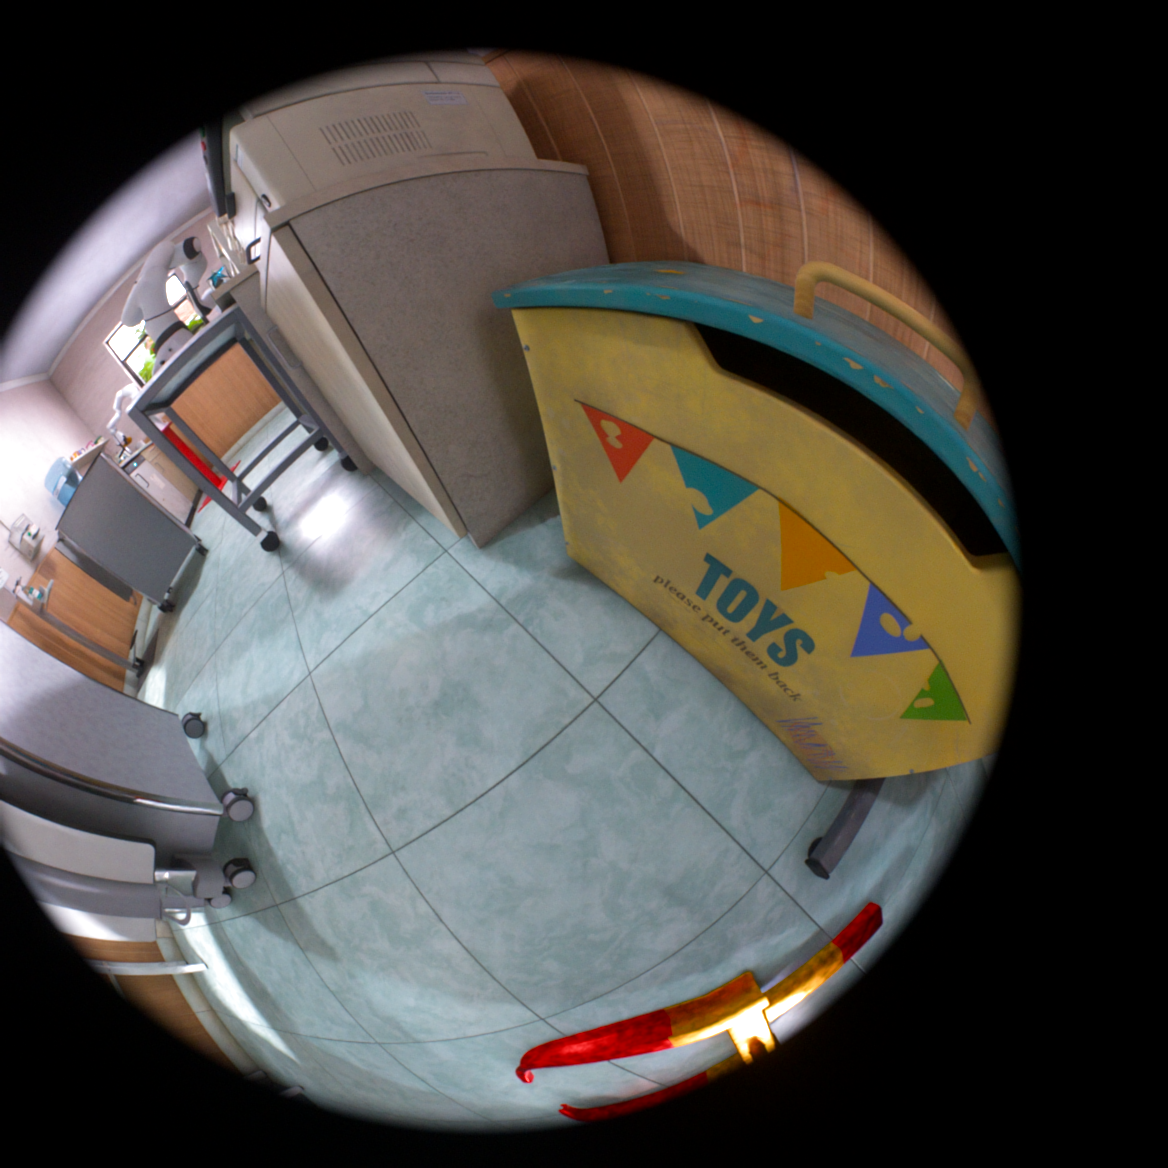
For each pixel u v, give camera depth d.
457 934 0.261
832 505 0.093
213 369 1.775
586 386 0.207
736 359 0.274
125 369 1.034
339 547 0.758
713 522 0.197
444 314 0.278
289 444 1.552
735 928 0.137
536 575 0.525
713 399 0.127
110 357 0.787
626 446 0.223
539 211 0.201
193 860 0.267
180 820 0.284
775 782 0.235
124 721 0.336
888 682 0.079
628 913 0.221
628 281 0.107
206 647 0.807
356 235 0.155
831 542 0.104
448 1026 0.137
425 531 0.672
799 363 0.185
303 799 0.441
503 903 0.279
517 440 0.479
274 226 0.100
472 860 0.326
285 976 0.199
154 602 1.110
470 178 0.137
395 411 0.337
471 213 0.182
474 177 0.136
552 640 0.459
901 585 0.060
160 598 1.062
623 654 0.412
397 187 0.122
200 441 0.778
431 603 0.568
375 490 0.838
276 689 0.594
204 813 0.334
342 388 0.405
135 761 0.276
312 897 0.327
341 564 0.719
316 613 0.665
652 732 0.345
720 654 0.292
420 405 0.349
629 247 0.261
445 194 0.149
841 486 0.082
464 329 0.305
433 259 0.217
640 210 0.178
